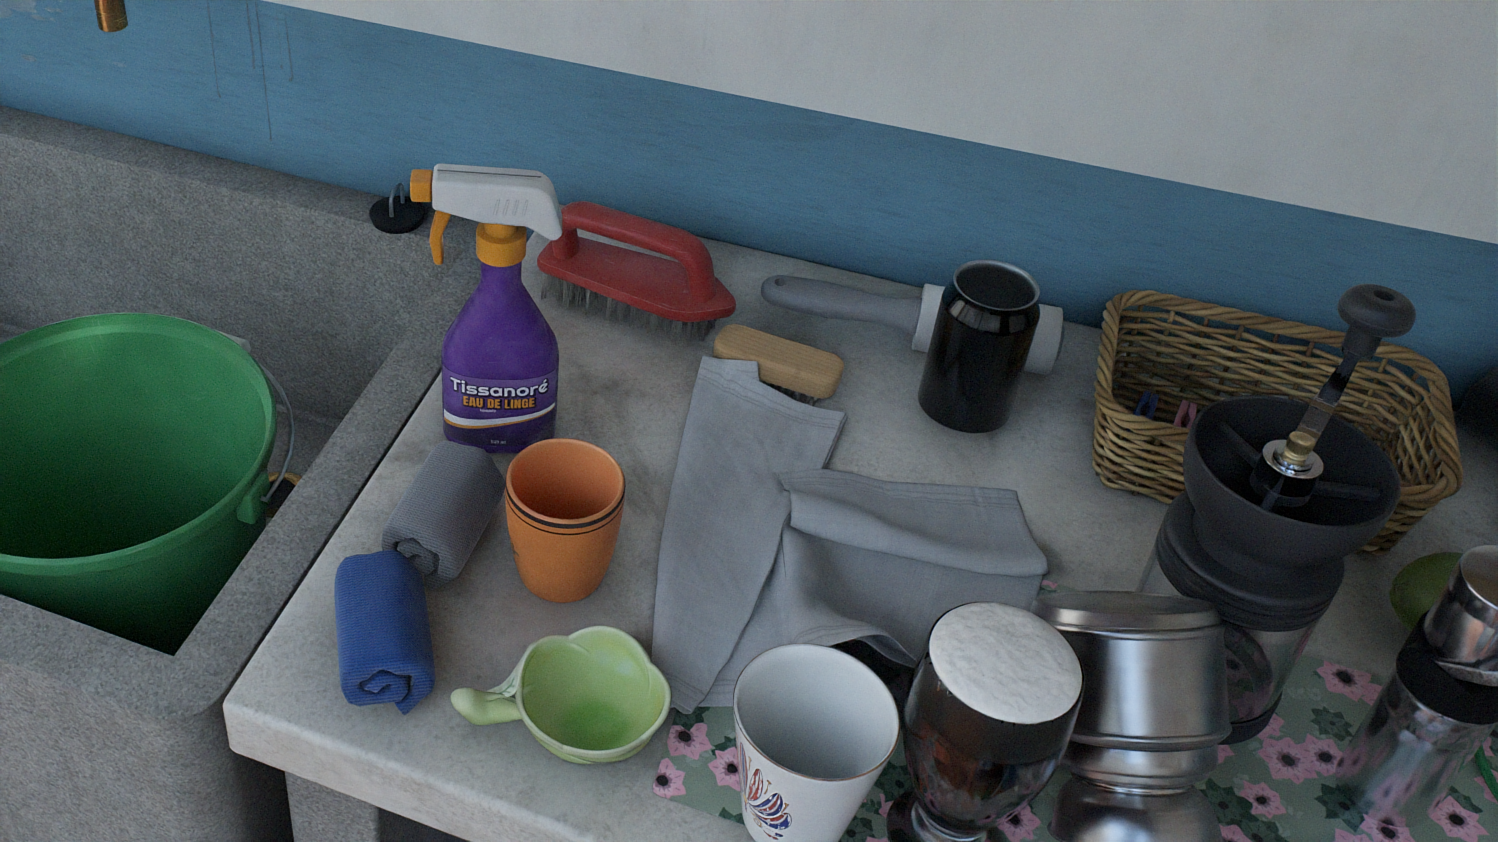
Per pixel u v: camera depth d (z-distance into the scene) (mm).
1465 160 979
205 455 1291
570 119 1240
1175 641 733
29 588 1050
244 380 1201
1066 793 775
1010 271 1023
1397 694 773
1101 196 1093
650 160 1233
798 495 970
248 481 1080
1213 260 1088
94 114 1462
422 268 1343
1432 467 944
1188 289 1109
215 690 931
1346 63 972
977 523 984
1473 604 716
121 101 1437
